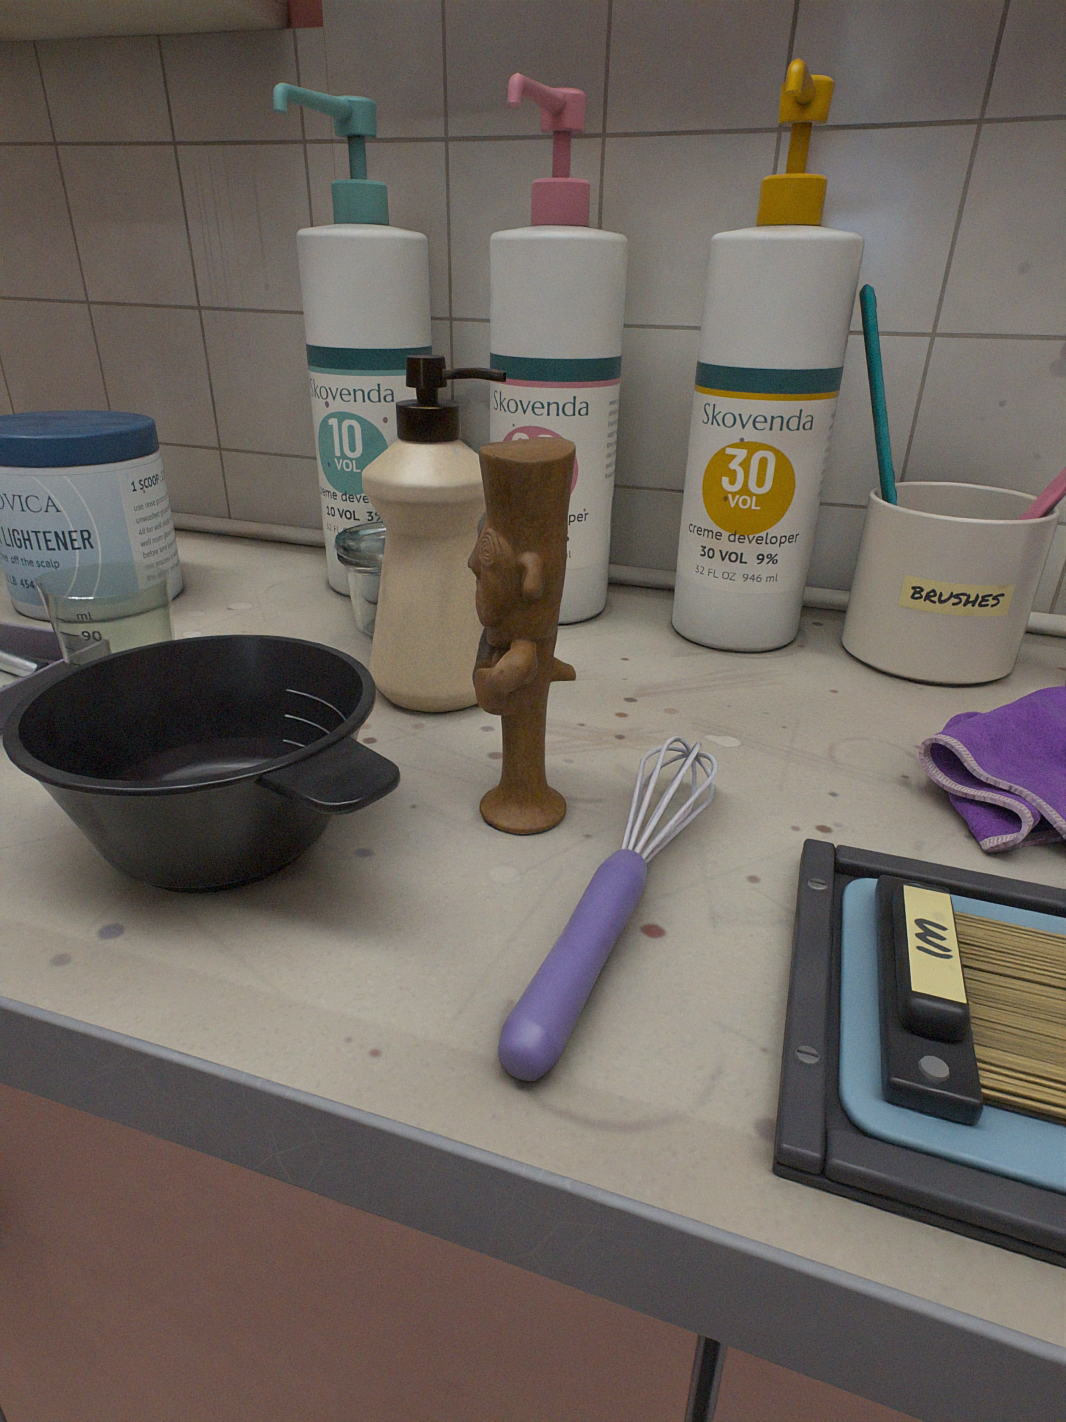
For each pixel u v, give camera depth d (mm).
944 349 539
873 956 289
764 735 446
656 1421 285
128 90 636
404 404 412
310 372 567
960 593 476
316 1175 258
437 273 618
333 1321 328
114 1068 269
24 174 690
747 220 544
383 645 452
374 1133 240
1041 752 391
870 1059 251
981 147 494
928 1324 200
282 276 656
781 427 480
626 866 308
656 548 650
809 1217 218
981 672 497
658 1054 262
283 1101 248
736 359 474
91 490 536
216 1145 269
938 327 535
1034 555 472
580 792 393
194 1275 348
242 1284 339
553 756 422
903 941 267
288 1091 247
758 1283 214
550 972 265
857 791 399
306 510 735
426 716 458
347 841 356
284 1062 257
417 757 419
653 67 527
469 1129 238
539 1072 244
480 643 370
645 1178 226
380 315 534
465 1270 285
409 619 438
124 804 279
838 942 302
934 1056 240
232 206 646
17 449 516
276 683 386
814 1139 225
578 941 277
